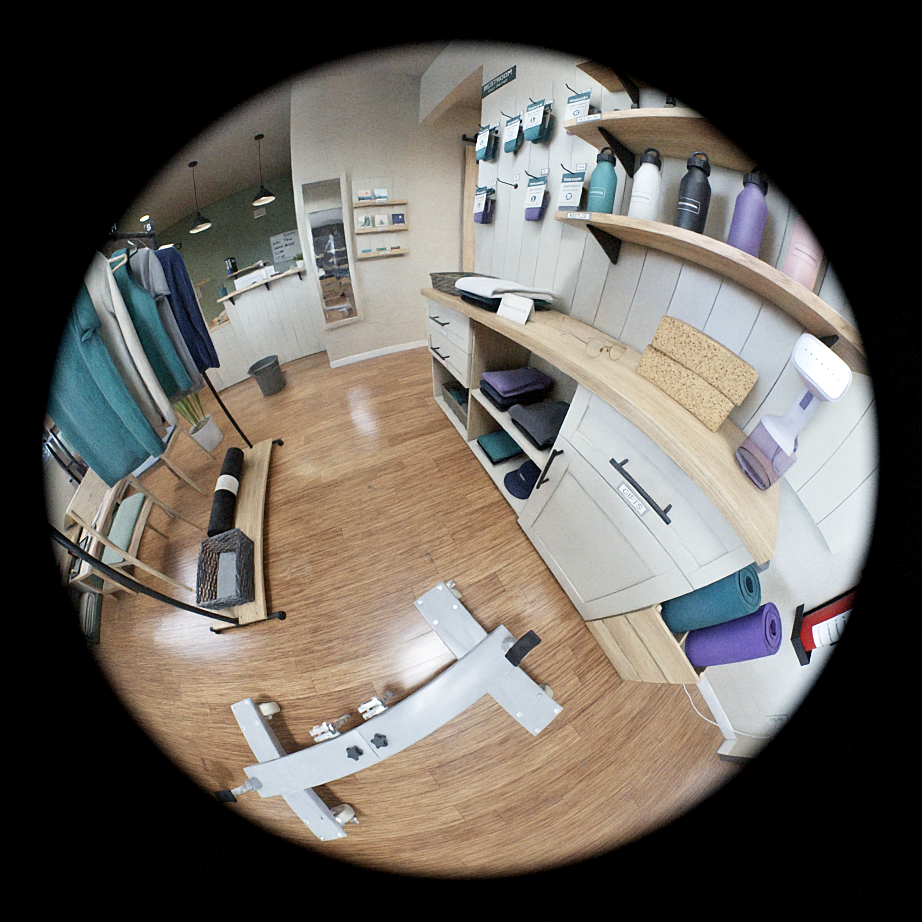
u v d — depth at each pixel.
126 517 0.395
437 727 0.388
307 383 1.892
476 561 0.924
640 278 0.436
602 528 0.529
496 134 0.429
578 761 0.346
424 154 0.933
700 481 0.255
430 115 0.561
